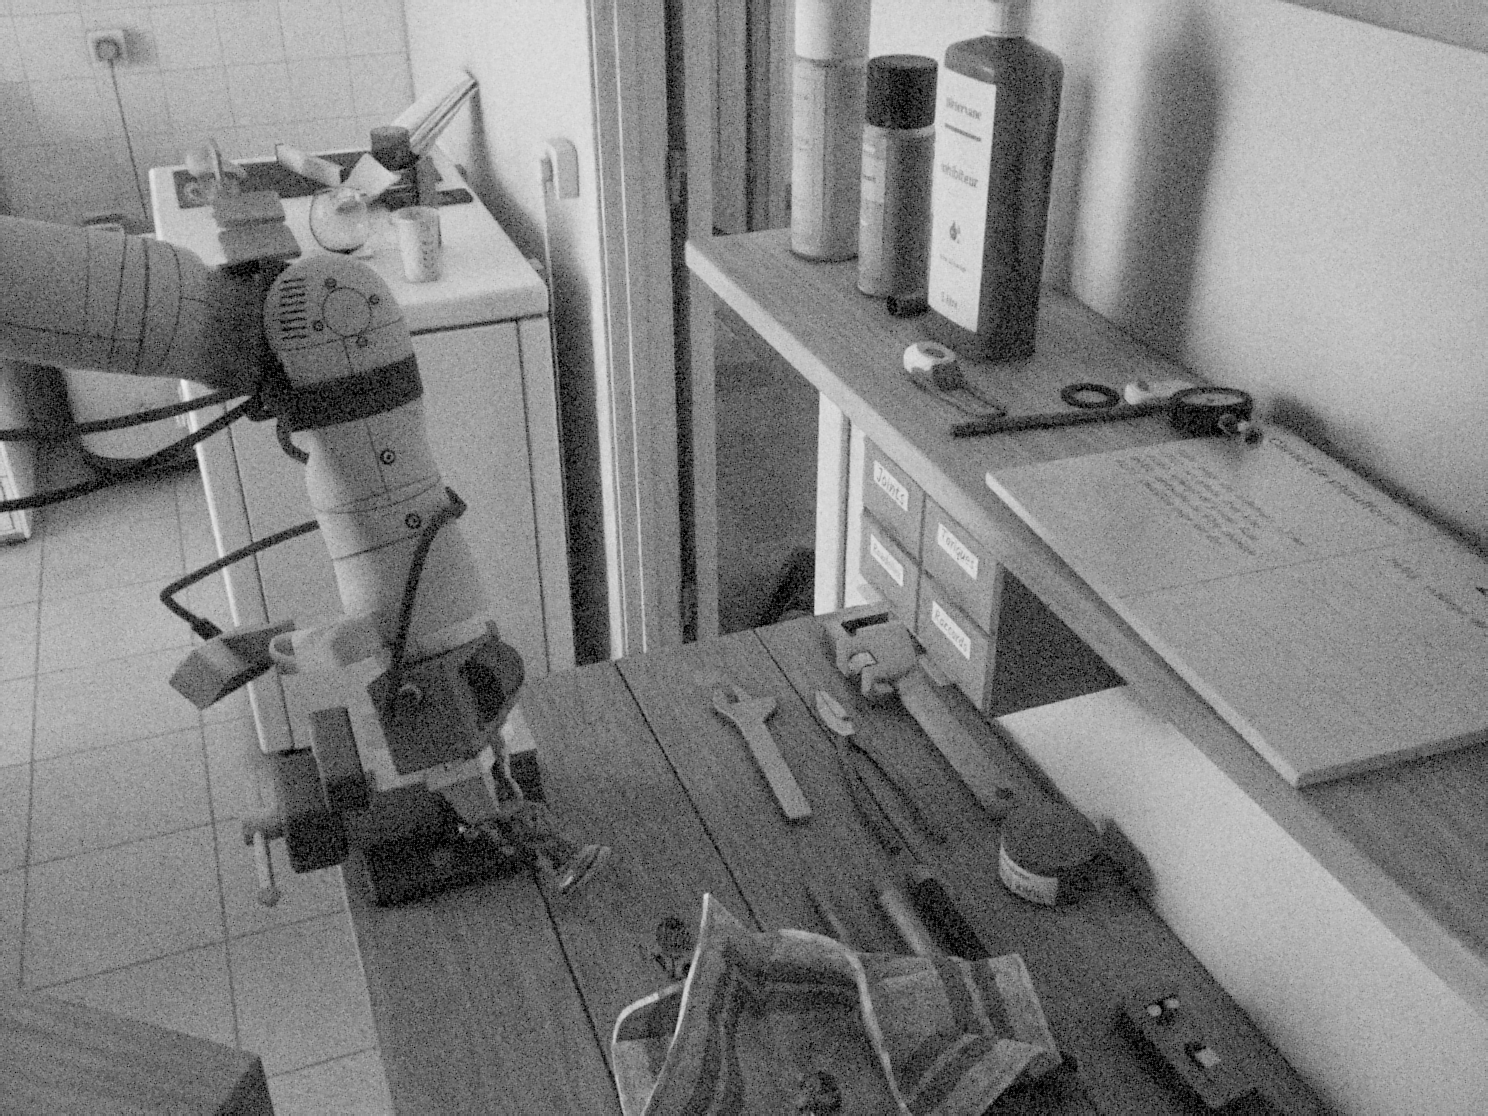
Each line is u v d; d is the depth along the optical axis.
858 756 1.332
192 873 2.466
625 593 2.678
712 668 1.452
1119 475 0.839
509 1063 1.033
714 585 2.743
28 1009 1.151
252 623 0.844
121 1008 2.213
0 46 3.472
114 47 3.509
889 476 1.172
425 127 3.064
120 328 0.707
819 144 1.130
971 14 1.170
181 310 0.718
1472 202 0.748
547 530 2.682
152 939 2.336
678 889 1.184
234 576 2.498
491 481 2.592
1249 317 0.925
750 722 1.360
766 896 1.177
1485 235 0.744
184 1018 2.196
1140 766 1.144
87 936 2.341
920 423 0.917
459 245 2.626
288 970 2.278
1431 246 0.778
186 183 2.949
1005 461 0.872
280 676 2.635
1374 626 0.702
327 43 3.734
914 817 1.259
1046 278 1.139
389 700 0.705
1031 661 1.085
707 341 2.494
